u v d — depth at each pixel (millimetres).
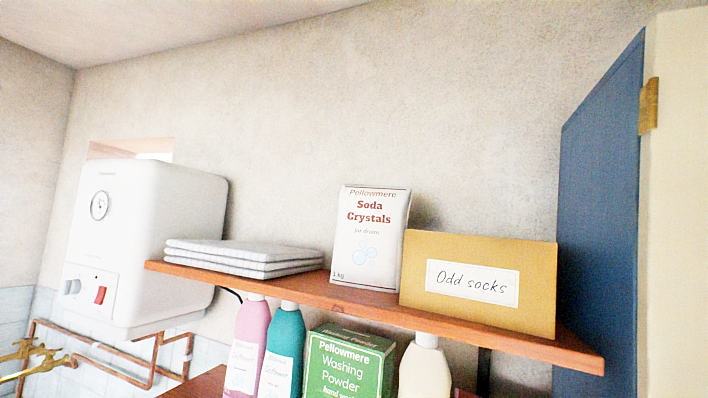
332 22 835
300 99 851
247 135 919
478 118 646
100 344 1060
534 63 615
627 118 329
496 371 580
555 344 340
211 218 832
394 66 742
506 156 615
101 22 1011
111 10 944
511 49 636
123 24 1007
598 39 576
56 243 1288
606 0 578
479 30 667
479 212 623
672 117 283
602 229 370
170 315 746
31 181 1270
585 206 428
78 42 1152
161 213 700
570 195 496
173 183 723
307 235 789
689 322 263
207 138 990
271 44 920
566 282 489
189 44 1075
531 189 590
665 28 293
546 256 367
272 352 617
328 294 470
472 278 402
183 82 1072
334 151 785
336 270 568
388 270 537
